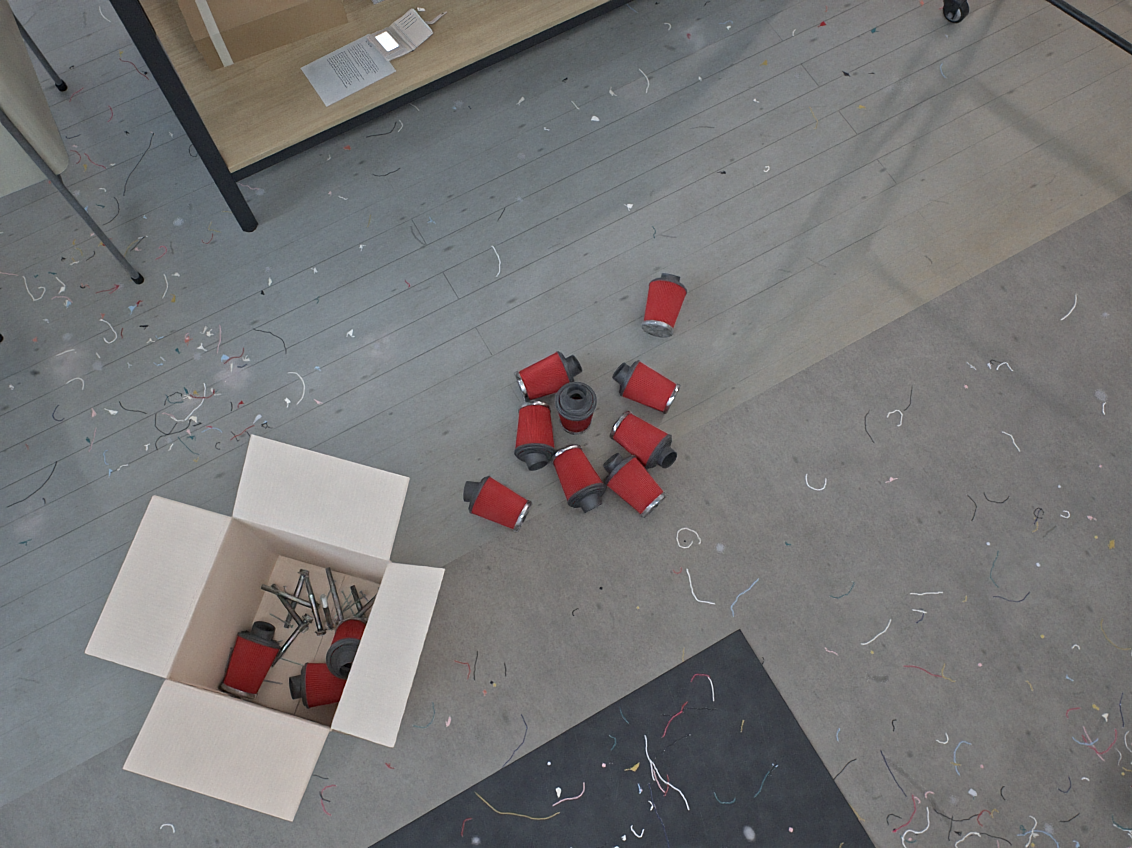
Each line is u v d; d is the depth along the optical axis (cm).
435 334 225.0
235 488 212.9
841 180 238.2
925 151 240.8
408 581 169.5
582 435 216.6
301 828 189.9
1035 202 235.8
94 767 193.8
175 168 240.4
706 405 218.8
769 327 225.1
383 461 214.8
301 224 234.9
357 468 174.9
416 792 191.9
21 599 205.1
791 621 202.6
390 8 226.3
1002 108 244.9
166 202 237.2
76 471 214.4
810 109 245.2
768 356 222.7
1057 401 218.6
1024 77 248.1
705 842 188.2
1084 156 240.1
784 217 234.8
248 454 176.9
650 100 246.3
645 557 207.3
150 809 191.2
